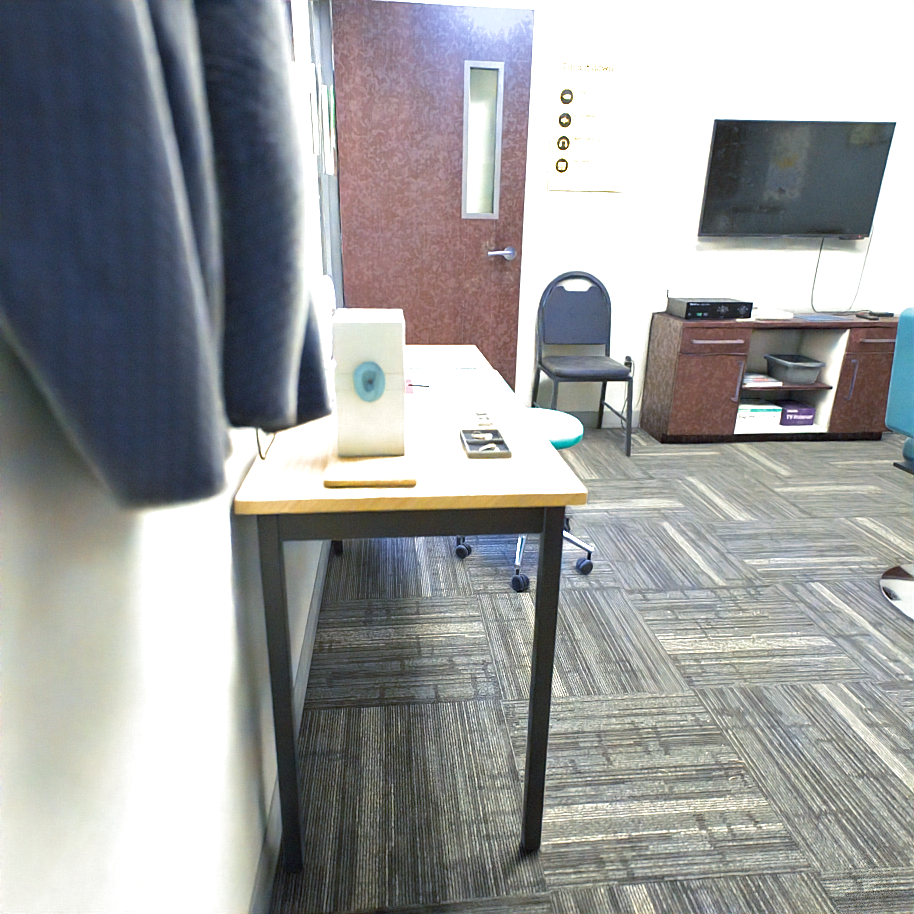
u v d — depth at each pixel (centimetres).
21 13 33.9
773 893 120.3
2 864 39.5
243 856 101.2
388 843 127.5
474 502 97.8
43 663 43.8
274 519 97.9
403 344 101.7
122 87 36.2
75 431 40.5
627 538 254.1
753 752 151.7
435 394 154.2
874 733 158.8
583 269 364.8
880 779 145.7
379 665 177.9
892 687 174.9
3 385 39.8
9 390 40.4
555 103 334.8
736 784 142.9
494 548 243.8
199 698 78.6
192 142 40.9
